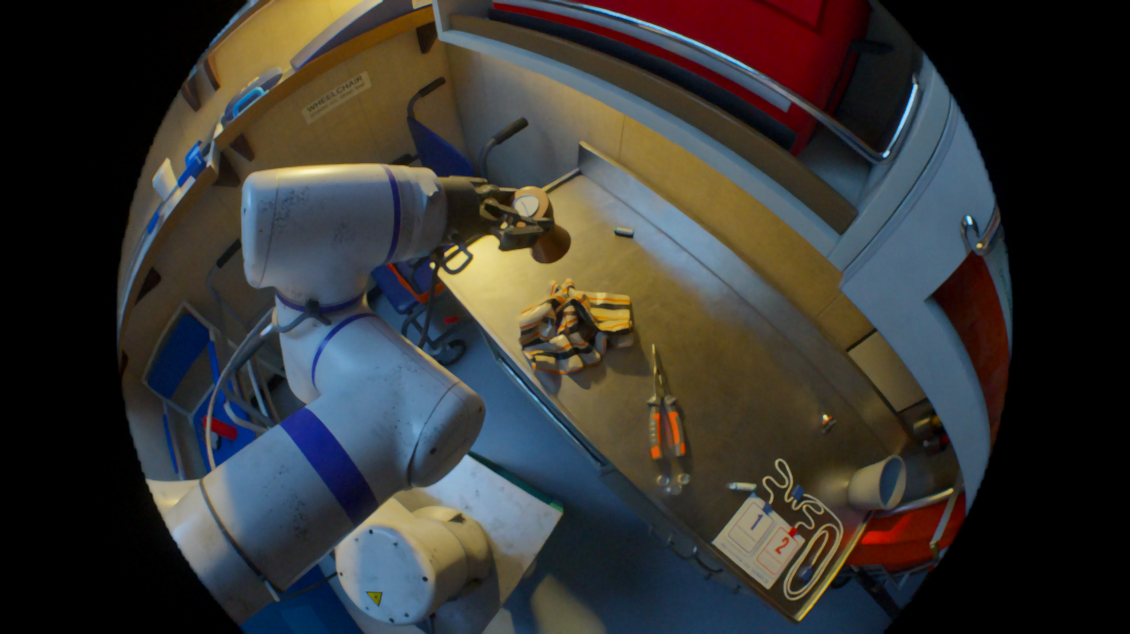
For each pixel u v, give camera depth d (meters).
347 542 0.363
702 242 0.795
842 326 0.615
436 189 0.316
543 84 0.854
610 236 0.875
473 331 1.640
